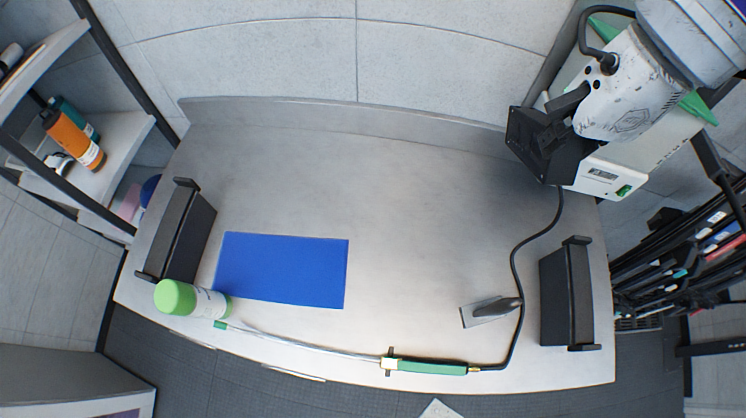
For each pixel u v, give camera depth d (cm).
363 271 53.7
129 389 87.6
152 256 42.4
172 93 63.9
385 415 109.9
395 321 49.2
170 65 54.3
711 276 53.9
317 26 44.7
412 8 38.8
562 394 107.5
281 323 48.8
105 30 41.7
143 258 53.6
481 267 53.8
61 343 82.4
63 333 84.9
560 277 44.3
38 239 74.0
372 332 48.3
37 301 71.2
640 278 62.1
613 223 85.7
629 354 111.9
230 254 54.5
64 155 56.2
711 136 34.7
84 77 55.6
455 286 52.1
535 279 52.2
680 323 114.2
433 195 61.5
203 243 54.5
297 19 43.6
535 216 59.2
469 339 47.2
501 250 55.4
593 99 16.2
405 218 58.9
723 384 60.7
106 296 120.7
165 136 79.1
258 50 50.7
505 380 43.0
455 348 46.6
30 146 61.0
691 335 100.8
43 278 76.2
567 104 18.5
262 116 67.6
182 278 47.4
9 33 32.0
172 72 56.6
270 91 61.9
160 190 62.4
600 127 17.7
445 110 59.3
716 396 62.2
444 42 43.8
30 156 30.8
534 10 32.9
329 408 111.4
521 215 59.3
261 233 57.1
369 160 65.8
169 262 43.2
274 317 49.3
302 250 55.3
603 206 77.4
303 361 45.6
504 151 64.1
